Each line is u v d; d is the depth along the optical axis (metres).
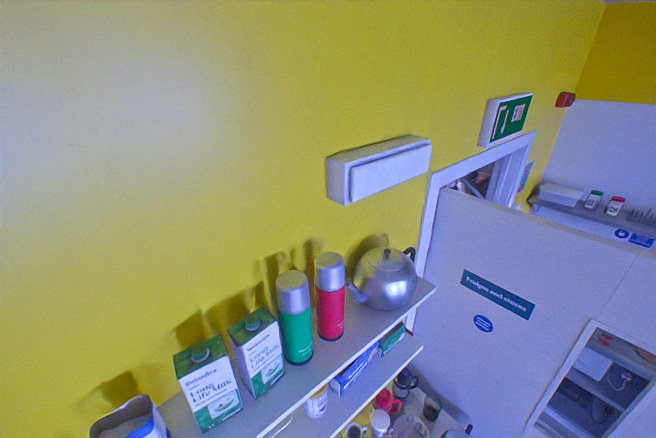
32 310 0.432
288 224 0.700
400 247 1.115
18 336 0.432
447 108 0.971
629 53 1.671
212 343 0.563
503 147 1.398
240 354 0.587
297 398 0.654
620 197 1.809
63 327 0.467
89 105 0.389
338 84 0.643
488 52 1.012
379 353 1.062
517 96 1.212
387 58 0.710
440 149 1.041
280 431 0.859
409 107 0.837
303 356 0.707
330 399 0.937
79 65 0.369
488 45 0.995
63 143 0.386
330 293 0.695
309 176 0.687
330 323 0.746
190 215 0.535
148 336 0.568
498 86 1.159
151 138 0.449
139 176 0.458
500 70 1.120
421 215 1.131
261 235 0.659
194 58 0.447
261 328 0.594
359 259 0.889
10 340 0.428
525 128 1.552
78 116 0.386
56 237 0.418
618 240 1.976
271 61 0.527
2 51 0.325
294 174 0.656
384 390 1.318
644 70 1.648
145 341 0.568
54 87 0.362
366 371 1.019
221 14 0.449
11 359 0.437
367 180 0.694
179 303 0.586
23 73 0.342
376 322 0.839
